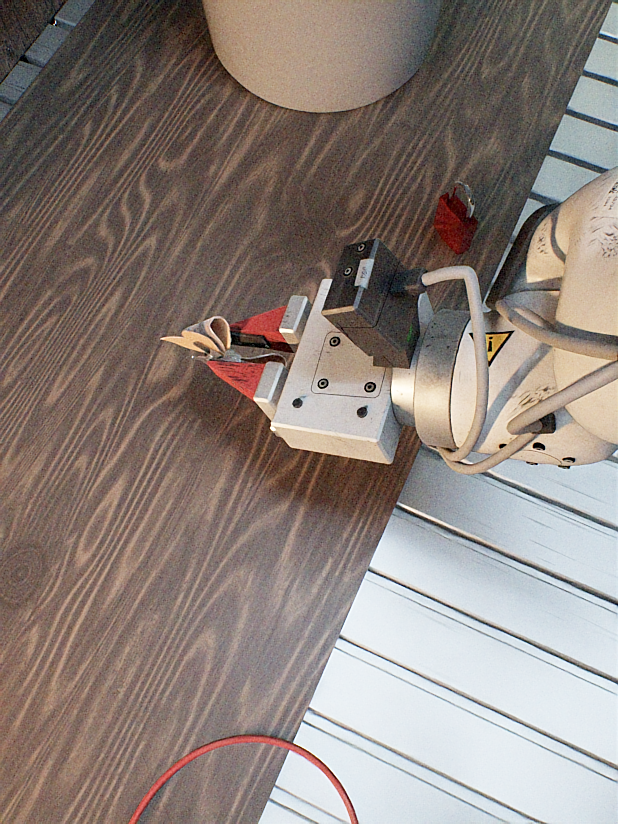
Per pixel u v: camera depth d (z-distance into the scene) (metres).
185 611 0.563
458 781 0.525
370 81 0.705
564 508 0.605
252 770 0.524
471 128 0.733
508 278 0.401
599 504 0.597
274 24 0.639
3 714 0.536
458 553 0.583
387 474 0.603
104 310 0.657
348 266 0.381
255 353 0.642
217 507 0.593
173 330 0.650
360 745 0.543
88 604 0.565
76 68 0.759
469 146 0.725
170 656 0.551
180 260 0.676
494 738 0.534
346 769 0.527
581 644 0.558
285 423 0.448
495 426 0.400
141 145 0.724
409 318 0.393
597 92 0.753
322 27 0.632
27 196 0.701
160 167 0.714
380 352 0.395
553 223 0.372
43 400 0.626
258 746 0.529
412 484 0.603
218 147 0.723
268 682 0.545
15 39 0.750
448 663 0.553
